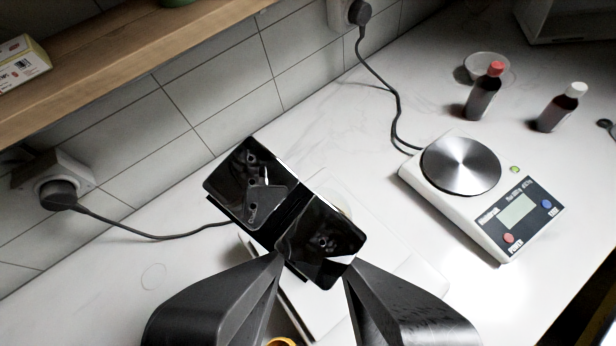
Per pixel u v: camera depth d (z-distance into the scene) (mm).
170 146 505
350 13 497
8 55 241
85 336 428
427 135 527
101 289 467
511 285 366
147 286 456
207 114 510
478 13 711
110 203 504
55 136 380
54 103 238
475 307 359
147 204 554
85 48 273
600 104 498
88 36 289
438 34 696
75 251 524
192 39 274
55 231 472
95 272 488
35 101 232
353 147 542
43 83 247
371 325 102
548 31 599
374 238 334
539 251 383
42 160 371
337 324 300
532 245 388
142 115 437
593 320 357
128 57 250
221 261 457
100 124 407
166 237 488
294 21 498
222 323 65
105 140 426
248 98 546
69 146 400
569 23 601
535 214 381
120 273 478
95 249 515
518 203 387
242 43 463
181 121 486
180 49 273
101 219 435
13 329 455
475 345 61
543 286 359
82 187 406
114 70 250
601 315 352
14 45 251
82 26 308
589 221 393
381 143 536
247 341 96
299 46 541
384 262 317
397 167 499
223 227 493
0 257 442
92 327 434
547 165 451
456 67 618
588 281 802
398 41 709
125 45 261
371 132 556
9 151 354
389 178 489
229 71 482
